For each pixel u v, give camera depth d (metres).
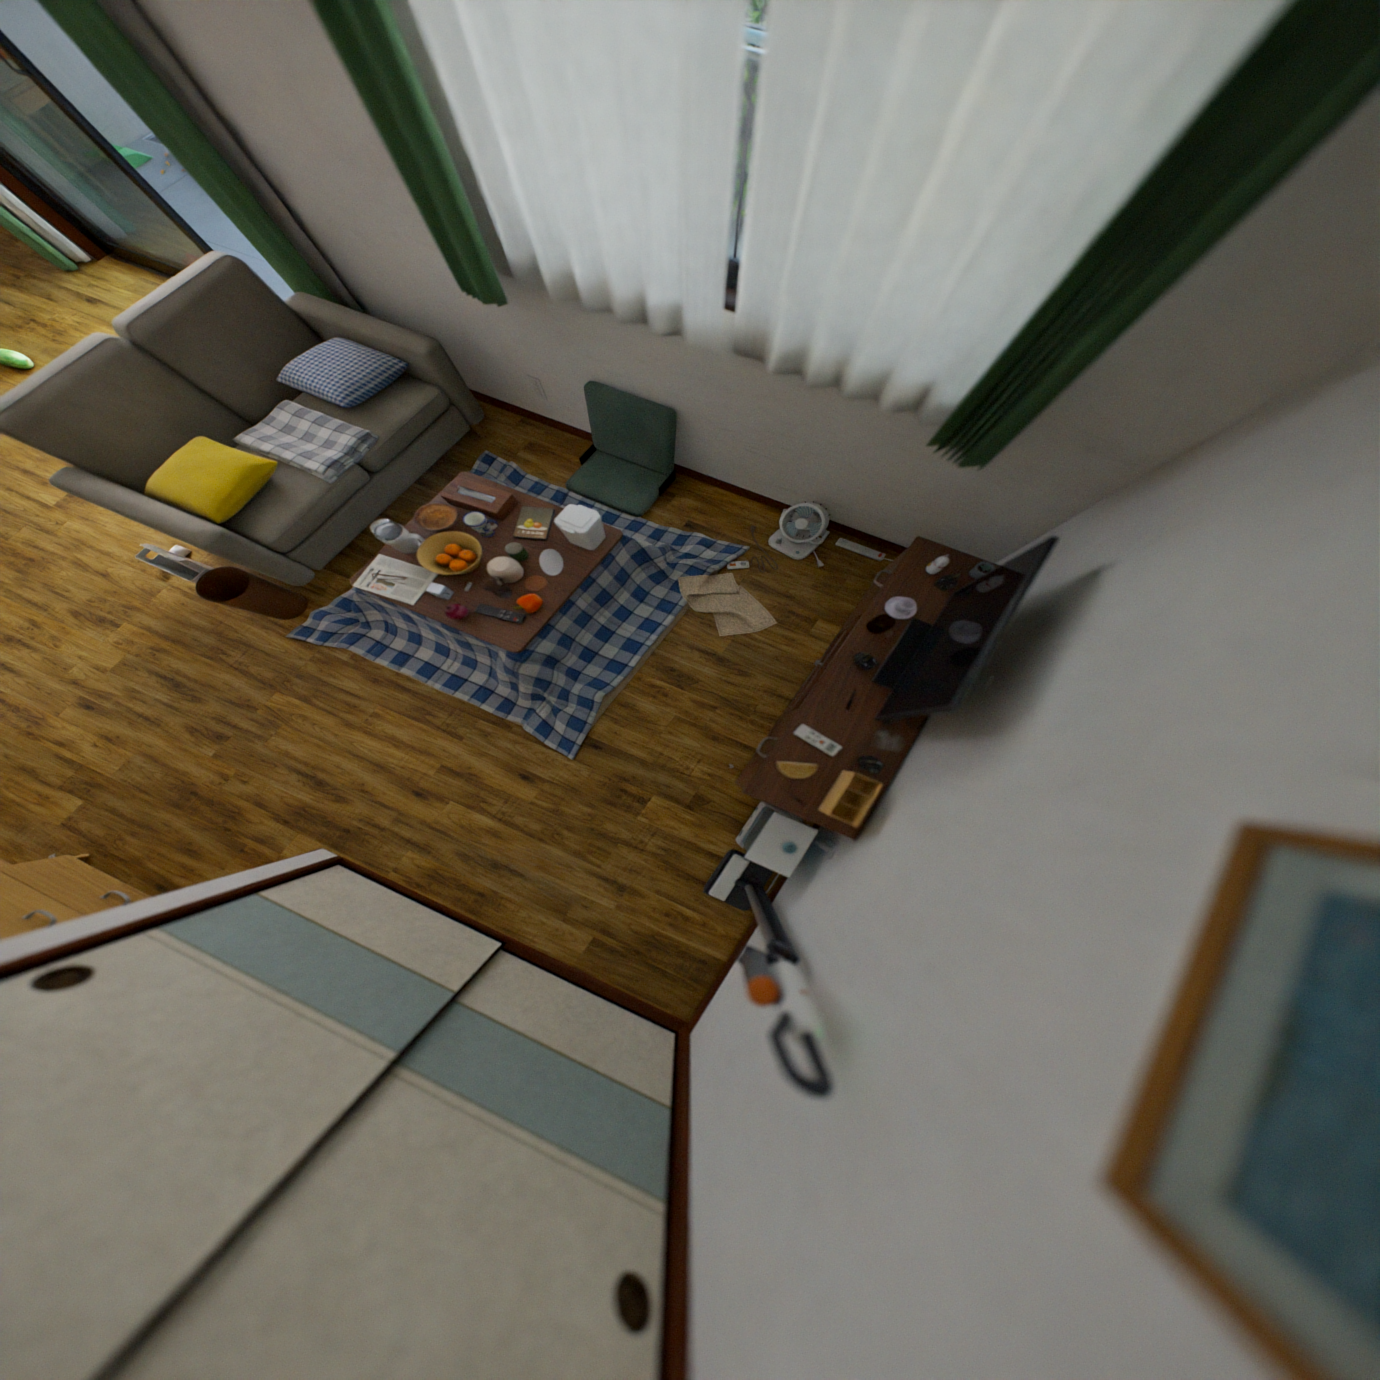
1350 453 0.725
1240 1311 0.326
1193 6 0.597
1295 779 0.514
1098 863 0.654
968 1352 0.448
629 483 2.055
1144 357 1.003
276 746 1.808
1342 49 0.532
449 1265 0.740
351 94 1.142
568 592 1.585
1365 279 0.773
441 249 1.327
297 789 1.767
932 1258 0.524
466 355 1.969
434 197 1.160
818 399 1.454
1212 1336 0.339
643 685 1.896
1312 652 0.584
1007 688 1.172
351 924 1.397
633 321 1.403
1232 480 0.929
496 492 1.617
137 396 1.524
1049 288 0.928
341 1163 0.814
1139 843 0.621
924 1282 0.516
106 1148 0.695
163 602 1.961
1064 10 0.633
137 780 1.767
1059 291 0.866
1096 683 0.896
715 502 2.132
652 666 1.918
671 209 1.072
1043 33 0.653
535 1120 1.043
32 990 0.863
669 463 1.992
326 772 1.785
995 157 0.792
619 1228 0.896
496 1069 1.132
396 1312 0.666
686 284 1.203
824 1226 0.665
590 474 2.069
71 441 1.469
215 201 1.498
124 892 1.577
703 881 1.702
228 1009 0.982
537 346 1.739
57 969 0.918
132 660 1.892
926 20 0.669
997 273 0.945
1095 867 0.654
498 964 1.529
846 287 1.059
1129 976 0.532
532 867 1.705
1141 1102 0.442
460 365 2.057
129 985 0.946
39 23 2.313
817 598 2.011
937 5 0.654
